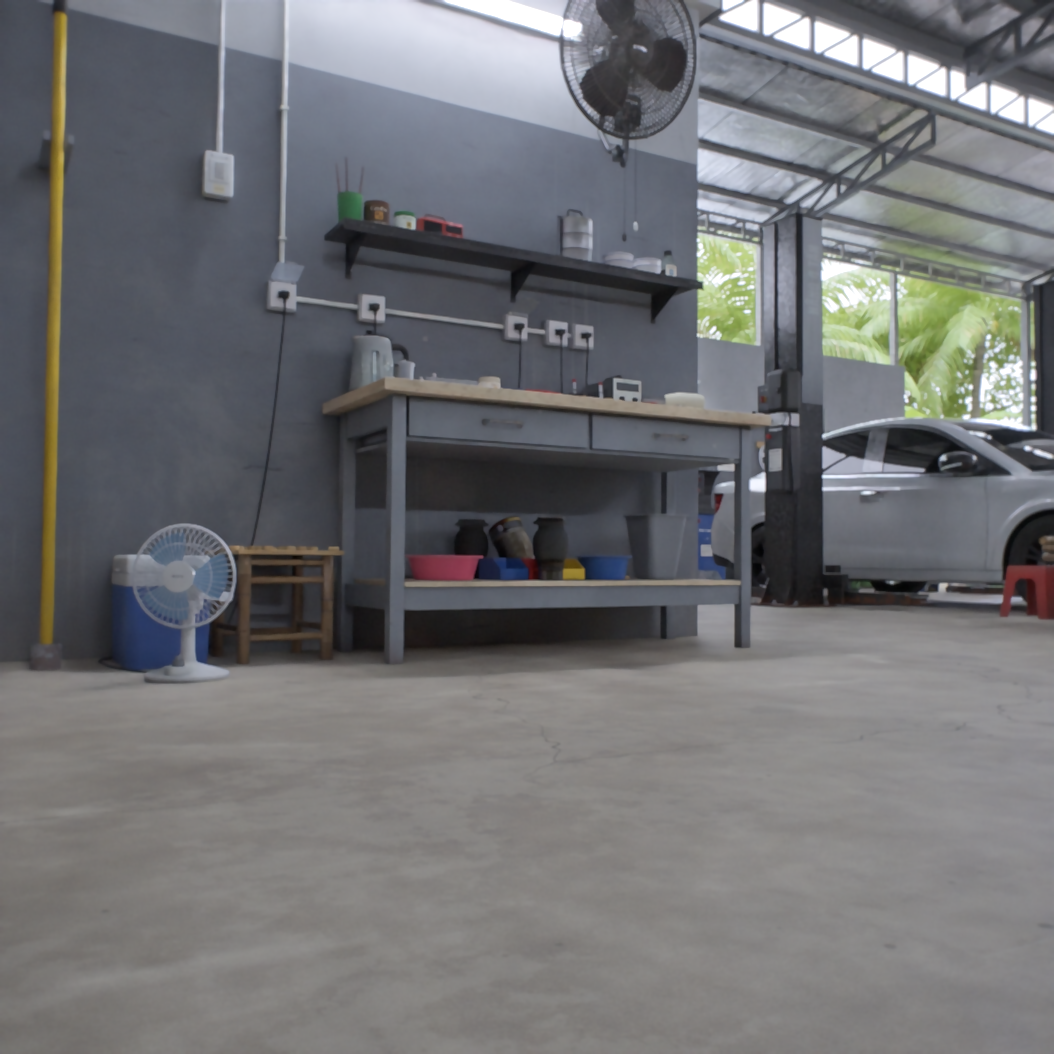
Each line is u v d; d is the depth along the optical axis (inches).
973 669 117.35
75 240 122.79
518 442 127.04
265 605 132.76
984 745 68.19
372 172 141.76
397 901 36.17
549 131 156.14
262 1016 27.00
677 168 168.11
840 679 106.26
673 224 167.37
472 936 32.86
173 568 100.30
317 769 58.78
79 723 74.40
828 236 523.81
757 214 493.84
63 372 121.72
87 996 28.14
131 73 126.48
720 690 96.39
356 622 138.76
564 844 43.61
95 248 123.86
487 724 75.37
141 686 96.08
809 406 282.67
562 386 153.37
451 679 103.64
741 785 55.41
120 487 124.49
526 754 63.81
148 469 126.14
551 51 156.73
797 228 281.57
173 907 35.37
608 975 29.85
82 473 122.43
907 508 286.06
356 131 140.78
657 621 163.49
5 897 36.27
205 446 129.59
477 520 139.33
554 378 155.32
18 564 118.78
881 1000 28.27
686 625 166.33
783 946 32.20
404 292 143.61
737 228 507.39
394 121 143.60
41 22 121.63
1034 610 213.53
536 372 153.80
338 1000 28.01
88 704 84.05
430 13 146.83
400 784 55.02
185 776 56.62
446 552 145.65
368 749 65.09
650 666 117.99
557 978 29.60
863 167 439.82
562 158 157.16
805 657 130.68
